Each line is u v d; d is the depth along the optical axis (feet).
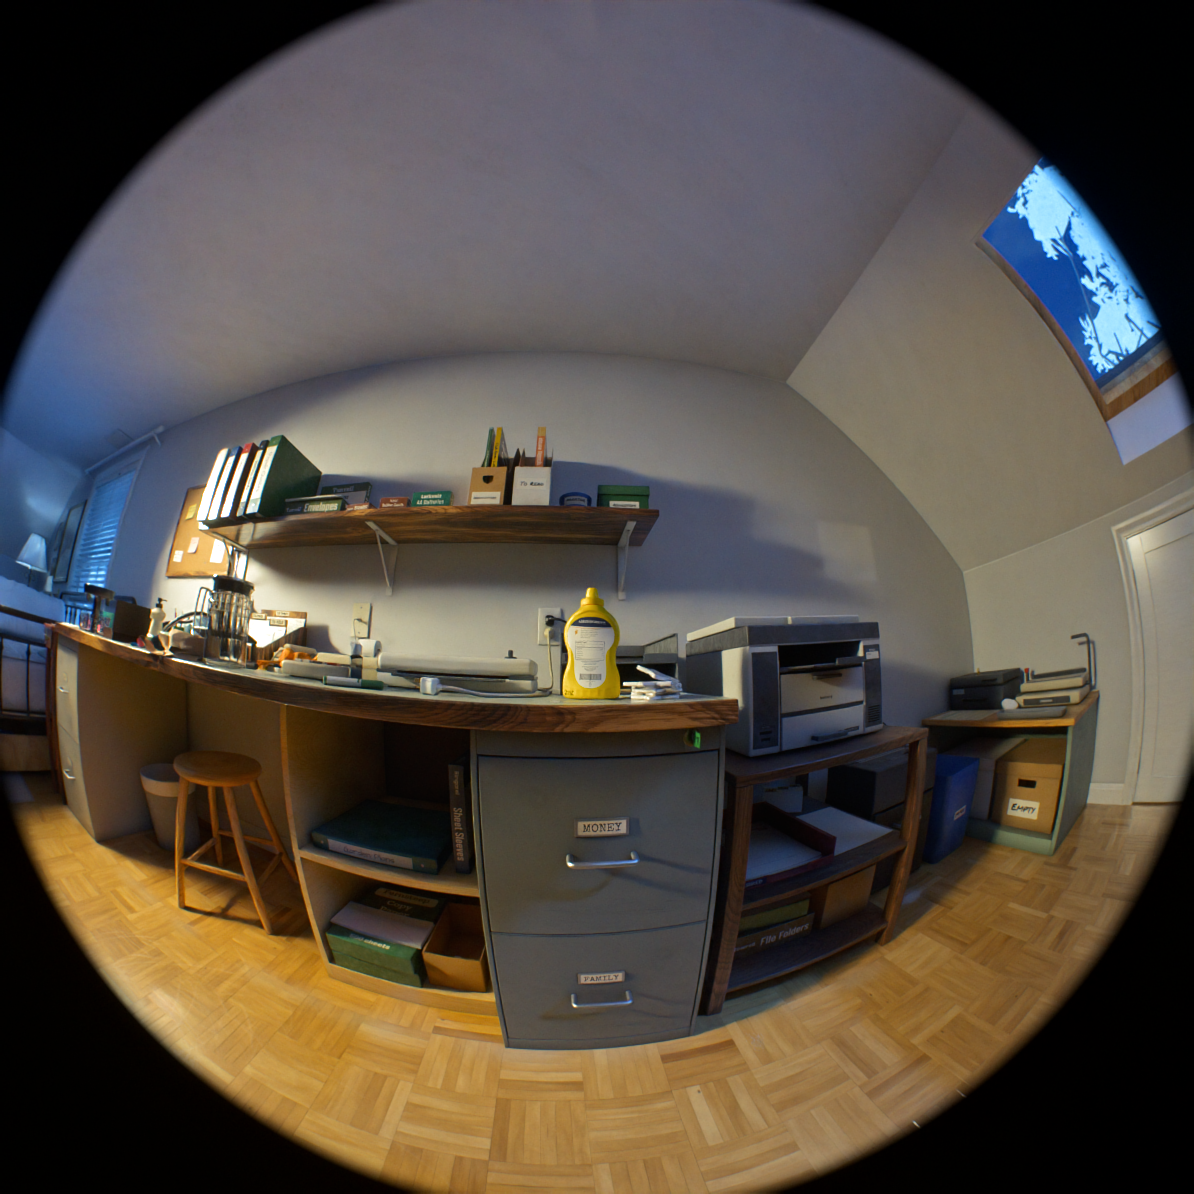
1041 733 2.443
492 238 2.761
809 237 2.406
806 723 2.206
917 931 1.457
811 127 1.094
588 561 3.948
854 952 1.587
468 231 2.618
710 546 4.111
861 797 2.671
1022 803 1.861
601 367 4.594
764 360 4.534
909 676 3.995
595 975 1.323
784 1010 1.234
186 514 3.539
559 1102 0.666
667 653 2.598
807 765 1.847
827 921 1.855
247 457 2.907
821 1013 1.075
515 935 1.371
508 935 1.366
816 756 1.951
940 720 3.453
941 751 3.624
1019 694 2.624
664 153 1.780
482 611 3.736
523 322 4.069
